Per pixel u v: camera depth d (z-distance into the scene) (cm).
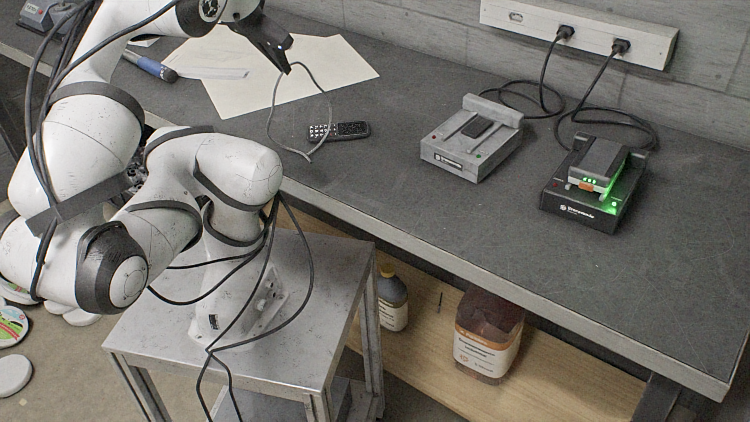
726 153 127.6
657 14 125.5
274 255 137.8
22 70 254.9
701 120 132.2
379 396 174.7
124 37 91.4
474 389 168.4
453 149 124.4
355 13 174.4
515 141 129.4
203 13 87.3
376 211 119.1
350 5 173.9
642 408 109.4
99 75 84.4
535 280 104.4
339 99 149.7
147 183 98.0
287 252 138.4
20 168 73.5
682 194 118.9
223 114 146.8
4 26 189.3
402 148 133.8
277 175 104.0
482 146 124.7
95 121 75.7
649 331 95.7
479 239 112.2
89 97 76.8
